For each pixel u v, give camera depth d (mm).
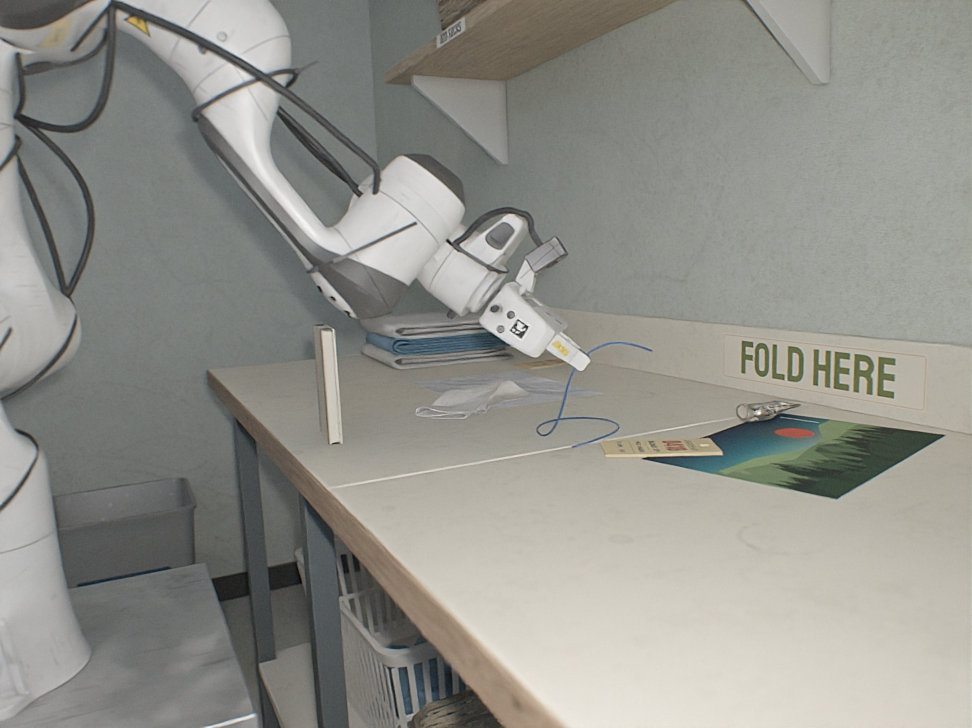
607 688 394
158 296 2367
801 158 1050
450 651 486
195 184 2376
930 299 903
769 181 1105
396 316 1722
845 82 975
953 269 874
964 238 859
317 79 2504
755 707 372
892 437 860
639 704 379
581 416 1038
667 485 725
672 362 1311
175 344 2405
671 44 1258
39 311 724
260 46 688
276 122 2463
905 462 764
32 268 712
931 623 444
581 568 545
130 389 2362
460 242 826
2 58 658
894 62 911
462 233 848
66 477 2309
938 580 499
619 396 1166
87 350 2295
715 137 1192
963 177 852
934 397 890
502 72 1682
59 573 743
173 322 2395
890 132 926
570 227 1589
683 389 1201
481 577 537
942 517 611
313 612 1096
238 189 2435
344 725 1137
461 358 1600
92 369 2307
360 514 679
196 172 2374
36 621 706
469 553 581
